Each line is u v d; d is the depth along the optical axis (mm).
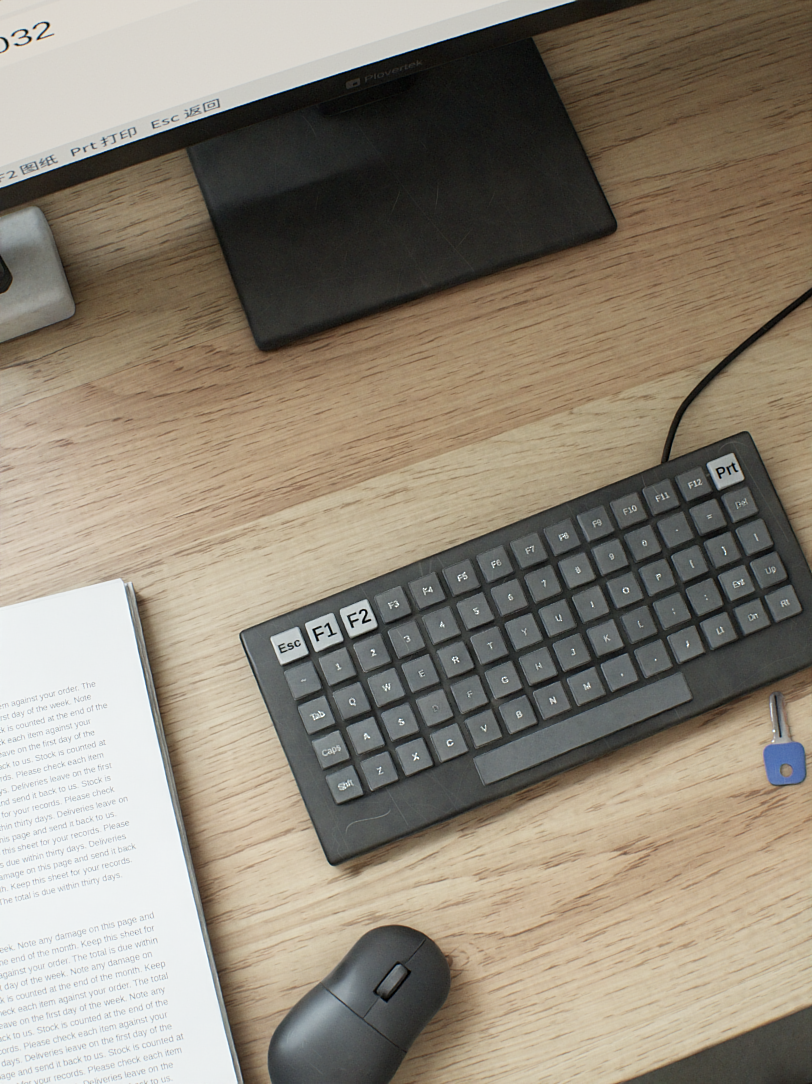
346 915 838
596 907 838
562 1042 821
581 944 834
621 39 966
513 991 828
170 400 908
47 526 890
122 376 912
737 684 854
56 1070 795
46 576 883
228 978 830
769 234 933
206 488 896
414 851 846
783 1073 1508
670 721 850
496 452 900
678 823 849
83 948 810
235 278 915
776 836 847
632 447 901
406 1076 817
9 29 680
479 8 805
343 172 930
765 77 959
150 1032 800
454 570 858
